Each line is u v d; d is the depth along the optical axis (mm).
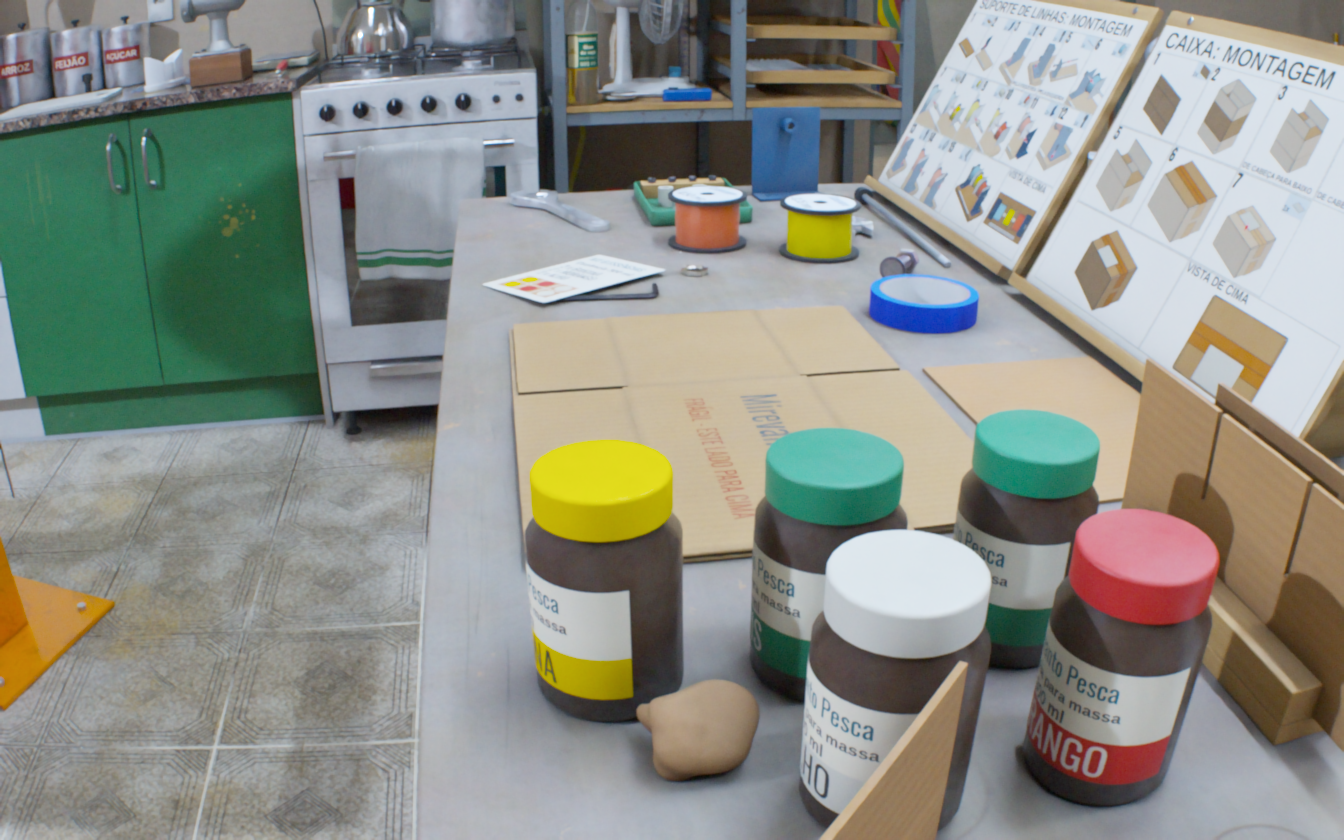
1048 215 1068
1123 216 947
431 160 2303
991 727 480
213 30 2321
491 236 1258
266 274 2511
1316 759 437
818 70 2830
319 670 1795
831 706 397
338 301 2454
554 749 470
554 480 461
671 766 442
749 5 2926
